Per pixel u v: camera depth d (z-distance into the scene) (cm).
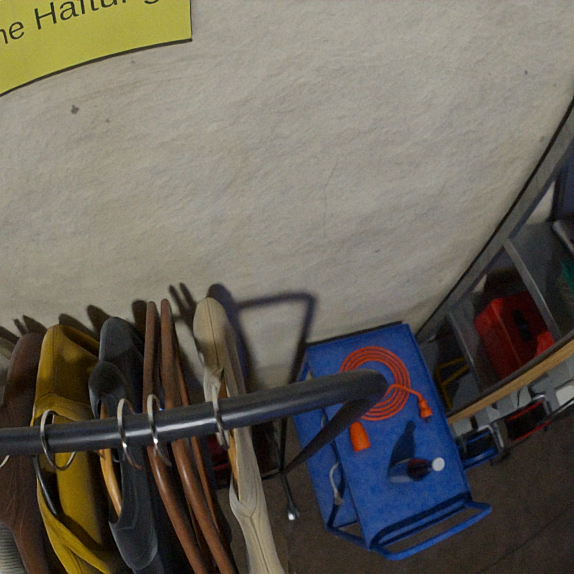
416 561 136.1
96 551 29.6
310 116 45.7
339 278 85.5
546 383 167.0
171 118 40.2
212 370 42.6
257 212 59.7
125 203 49.5
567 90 45.9
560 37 35.1
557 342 61.6
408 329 112.4
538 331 95.0
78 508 31.7
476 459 142.0
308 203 61.0
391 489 87.6
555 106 49.7
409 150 55.3
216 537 30.3
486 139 56.0
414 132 52.0
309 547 140.9
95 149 40.0
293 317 96.1
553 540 133.0
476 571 129.6
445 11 32.9
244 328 94.2
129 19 26.5
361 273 86.3
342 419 40.4
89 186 44.6
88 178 43.4
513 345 92.0
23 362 43.0
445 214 73.7
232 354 57.2
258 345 105.9
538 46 37.5
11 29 20.9
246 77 38.2
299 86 41.1
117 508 31.7
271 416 25.8
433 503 85.1
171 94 37.3
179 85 36.6
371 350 109.5
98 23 25.5
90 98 33.7
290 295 85.9
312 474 145.3
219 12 29.9
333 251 75.4
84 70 30.3
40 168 38.8
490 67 41.7
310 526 146.8
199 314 49.9
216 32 32.0
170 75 35.1
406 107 47.3
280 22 32.6
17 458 33.9
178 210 54.2
